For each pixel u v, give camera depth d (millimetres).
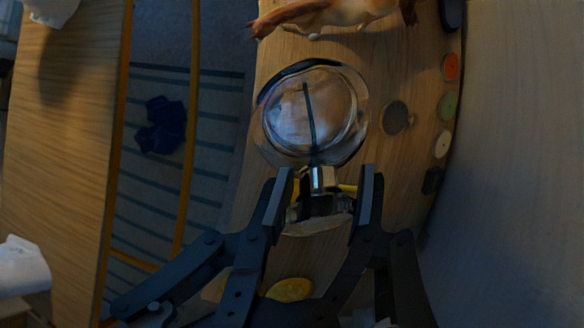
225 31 1157
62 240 520
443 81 144
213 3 1235
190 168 842
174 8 1370
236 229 281
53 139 642
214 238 84
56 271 493
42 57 766
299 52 315
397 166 163
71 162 582
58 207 562
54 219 557
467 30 118
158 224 1032
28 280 455
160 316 59
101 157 536
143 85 1346
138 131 1202
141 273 963
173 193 1052
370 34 251
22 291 428
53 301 456
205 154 1030
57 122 651
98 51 633
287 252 217
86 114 599
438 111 137
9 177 713
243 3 1136
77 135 597
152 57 1369
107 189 505
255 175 298
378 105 217
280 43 336
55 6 699
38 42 799
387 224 127
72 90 650
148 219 1072
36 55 788
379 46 238
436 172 90
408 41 206
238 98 1023
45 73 737
